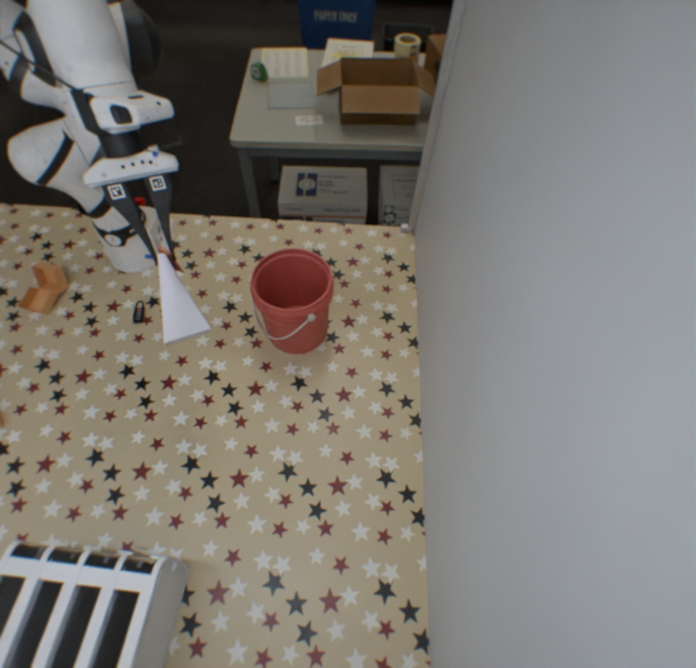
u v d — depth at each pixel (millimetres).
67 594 615
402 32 3066
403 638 727
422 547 805
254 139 1636
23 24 510
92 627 595
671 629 213
